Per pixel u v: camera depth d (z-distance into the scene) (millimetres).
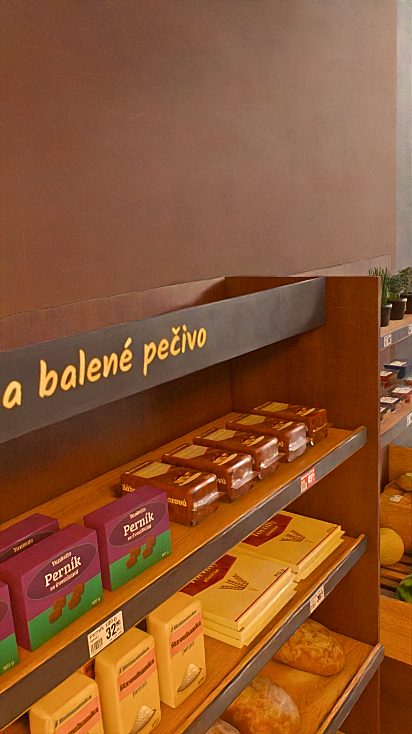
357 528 1797
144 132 1580
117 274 1547
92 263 1477
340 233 2546
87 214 1452
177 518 1249
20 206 1303
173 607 1218
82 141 1421
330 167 2424
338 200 2505
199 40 1723
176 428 1757
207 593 1460
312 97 2262
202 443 1498
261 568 1550
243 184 1955
